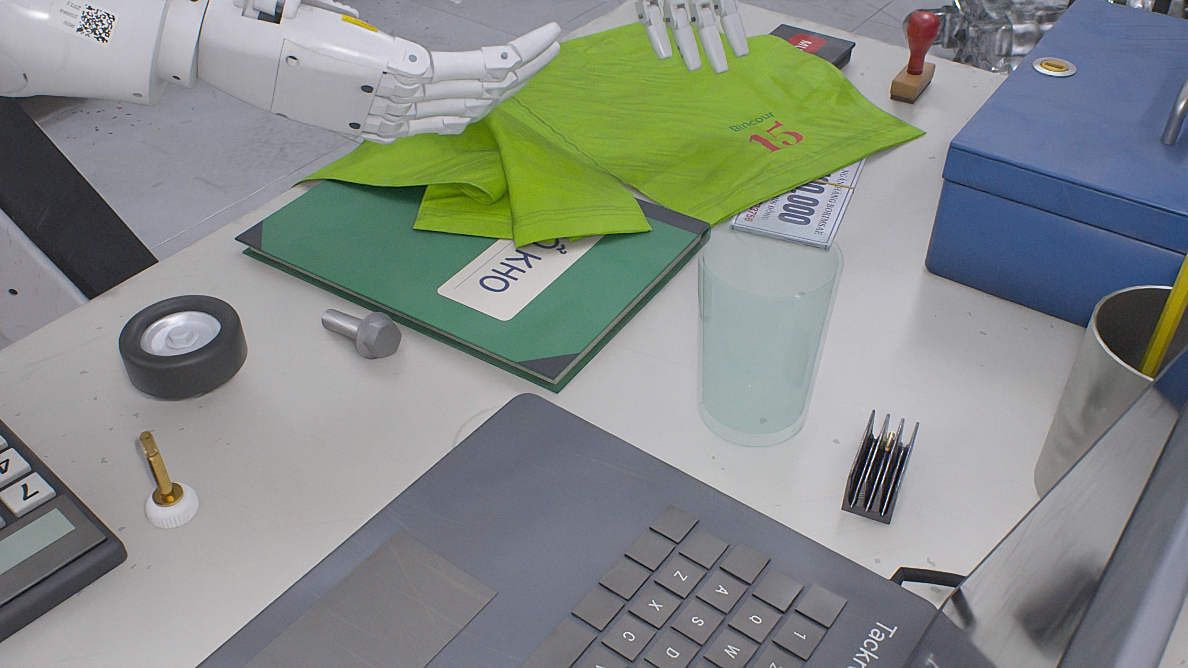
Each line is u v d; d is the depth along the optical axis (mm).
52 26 456
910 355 604
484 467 516
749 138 779
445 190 705
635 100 829
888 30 2694
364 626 447
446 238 668
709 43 755
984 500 522
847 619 450
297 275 660
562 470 515
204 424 564
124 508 520
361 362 601
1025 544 348
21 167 909
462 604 456
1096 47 698
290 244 664
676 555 476
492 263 648
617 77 859
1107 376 459
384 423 564
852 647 439
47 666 453
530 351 586
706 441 553
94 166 2207
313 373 594
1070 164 587
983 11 2244
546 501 500
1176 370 310
